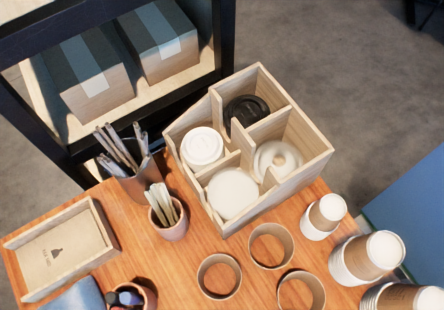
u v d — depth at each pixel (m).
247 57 2.067
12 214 1.625
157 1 0.734
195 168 0.661
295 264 0.620
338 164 1.746
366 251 0.471
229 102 0.672
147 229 0.649
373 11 2.265
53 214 0.661
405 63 2.056
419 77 2.007
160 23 0.702
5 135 1.829
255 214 0.610
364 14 2.250
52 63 0.644
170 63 0.737
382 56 2.079
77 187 1.691
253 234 0.603
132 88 0.719
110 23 0.857
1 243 0.634
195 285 0.604
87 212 0.636
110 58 0.647
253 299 0.593
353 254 0.509
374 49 2.105
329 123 1.856
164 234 0.582
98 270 0.614
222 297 0.575
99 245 0.608
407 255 0.766
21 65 0.798
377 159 1.759
